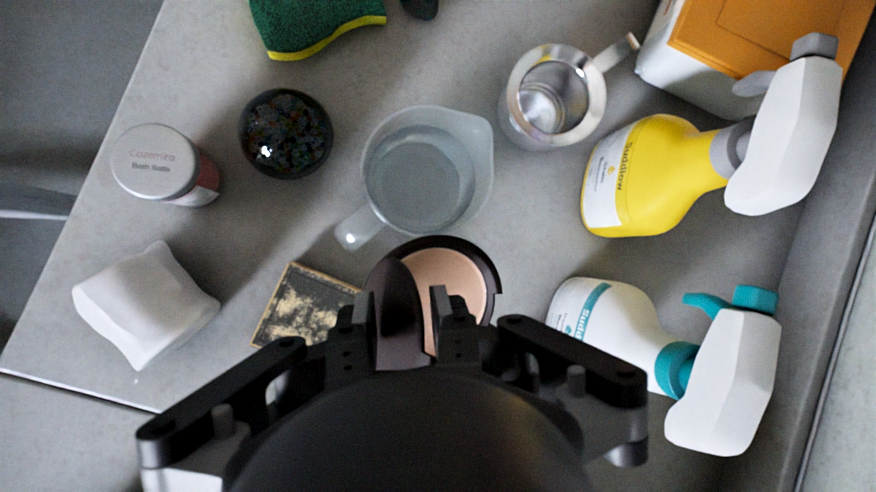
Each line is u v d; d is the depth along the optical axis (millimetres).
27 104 1315
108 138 495
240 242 508
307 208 518
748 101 527
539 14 562
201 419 151
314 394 192
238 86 513
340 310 231
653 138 450
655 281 570
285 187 516
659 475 563
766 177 324
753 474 537
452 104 544
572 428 140
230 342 504
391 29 537
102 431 485
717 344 319
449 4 547
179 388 496
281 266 513
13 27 1317
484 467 86
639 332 402
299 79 522
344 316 224
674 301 573
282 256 513
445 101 543
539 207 554
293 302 492
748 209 348
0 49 1311
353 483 82
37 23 1325
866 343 497
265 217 512
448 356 163
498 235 546
